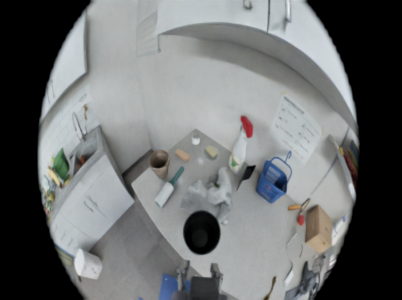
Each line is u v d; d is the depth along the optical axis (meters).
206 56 0.515
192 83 0.677
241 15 0.114
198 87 0.663
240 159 0.531
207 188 0.456
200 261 0.326
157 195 0.449
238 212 0.463
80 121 0.607
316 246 0.192
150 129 1.541
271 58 0.303
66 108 0.350
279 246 0.325
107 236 0.871
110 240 0.856
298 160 0.394
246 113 0.531
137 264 0.797
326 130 0.203
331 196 0.207
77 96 0.461
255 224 0.420
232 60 0.438
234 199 0.506
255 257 0.320
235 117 0.590
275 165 0.491
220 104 0.618
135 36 0.767
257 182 0.553
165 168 0.488
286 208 0.452
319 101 0.197
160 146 1.533
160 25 0.235
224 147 0.740
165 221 0.418
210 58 0.507
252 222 0.427
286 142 0.422
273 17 0.075
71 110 0.434
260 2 0.069
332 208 0.190
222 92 0.571
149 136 1.703
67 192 0.306
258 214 0.451
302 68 0.146
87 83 0.532
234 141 0.669
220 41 0.417
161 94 0.966
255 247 0.349
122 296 0.421
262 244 0.353
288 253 0.284
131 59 0.911
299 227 0.354
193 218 0.372
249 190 0.539
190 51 0.556
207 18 0.158
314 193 0.337
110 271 0.578
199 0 0.132
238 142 0.530
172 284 0.732
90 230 0.597
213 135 0.770
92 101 0.688
